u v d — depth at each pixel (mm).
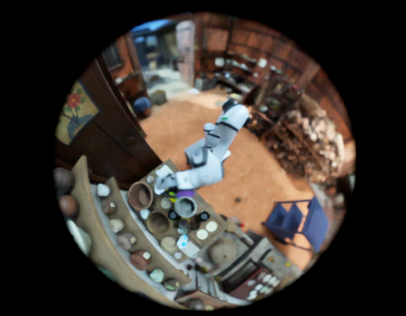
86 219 134
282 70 1226
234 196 1402
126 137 472
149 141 1660
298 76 1021
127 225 365
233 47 1541
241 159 1661
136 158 696
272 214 1191
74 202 121
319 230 434
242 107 415
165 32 1943
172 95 2310
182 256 562
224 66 2127
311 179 1374
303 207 1336
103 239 128
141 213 664
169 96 2285
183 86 2575
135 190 705
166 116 1940
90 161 334
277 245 1042
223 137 477
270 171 1618
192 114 2006
